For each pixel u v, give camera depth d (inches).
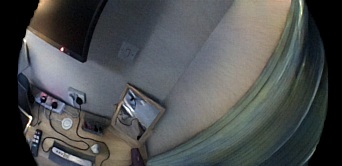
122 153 14.60
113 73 14.57
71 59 8.26
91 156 8.40
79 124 11.34
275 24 4.30
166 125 19.41
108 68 13.54
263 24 6.33
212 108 11.91
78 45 4.23
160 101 24.17
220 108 10.83
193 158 6.74
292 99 2.22
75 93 10.95
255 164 1.98
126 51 12.88
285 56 2.19
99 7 3.39
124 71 15.38
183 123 15.51
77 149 6.85
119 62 13.94
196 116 13.78
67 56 7.37
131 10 9.38
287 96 3.00
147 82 18.99
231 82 10.59
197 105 14.47
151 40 13.99
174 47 16.40
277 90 2.83
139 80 17.92
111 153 12.66
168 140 16.90
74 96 11.12
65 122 7.92
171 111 19.77
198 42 17.42
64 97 10.26
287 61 2.04
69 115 10.09
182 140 14.00
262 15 6.11
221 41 13.92
